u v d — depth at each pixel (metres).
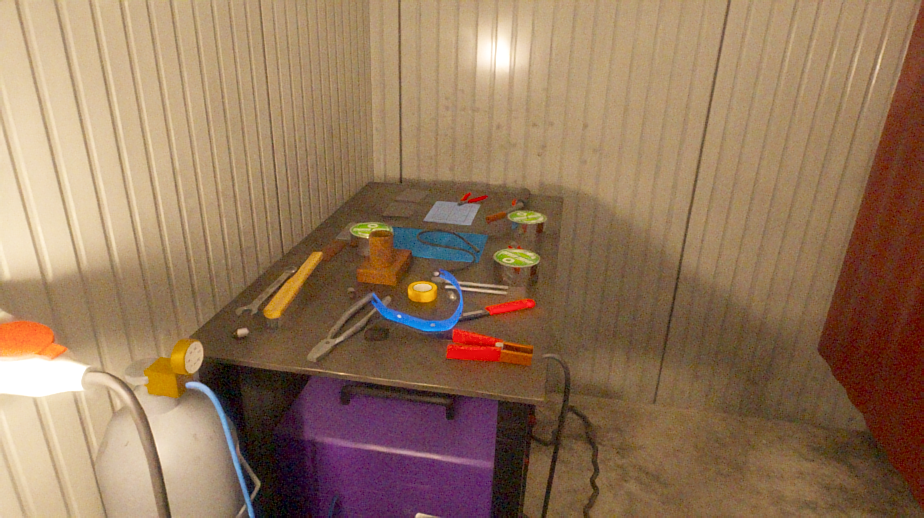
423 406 1.393
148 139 1.014
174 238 1.109
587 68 1.955
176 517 0.886
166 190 1.073
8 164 0.763
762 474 2.043
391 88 2.097
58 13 0.814
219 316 1.185
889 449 1.611
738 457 2.117
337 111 1.822
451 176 2.178
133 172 0.987
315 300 1.256
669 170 2.030
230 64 1.233
